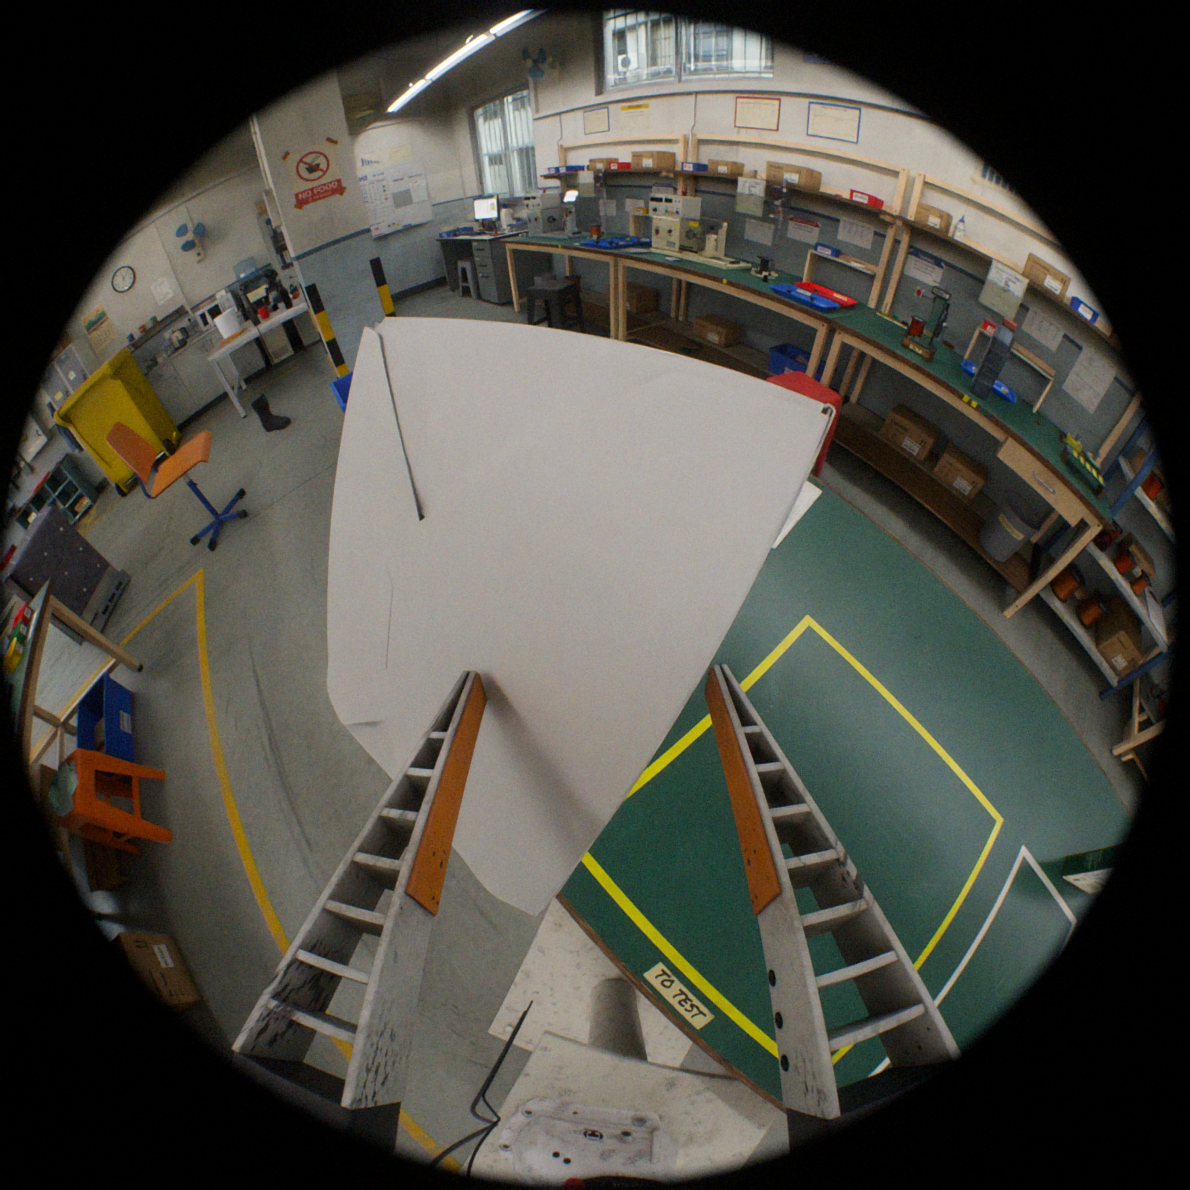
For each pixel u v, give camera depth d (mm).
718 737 101
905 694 469
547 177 2346
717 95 1146
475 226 3635
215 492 2094
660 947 334
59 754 852
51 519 996
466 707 102
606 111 1663
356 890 61
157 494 1331
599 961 824
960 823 356
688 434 71
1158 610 675
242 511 1843
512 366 101
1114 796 279
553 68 1442
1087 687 1047
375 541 151
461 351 112
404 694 158
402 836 77
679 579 78
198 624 1481
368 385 138
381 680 170
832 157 1082
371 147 2365
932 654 498
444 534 120
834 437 1818
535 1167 142
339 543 172
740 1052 247
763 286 1557
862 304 1577
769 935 56
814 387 1488
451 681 132
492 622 113
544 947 850
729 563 72
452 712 104
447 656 131
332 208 993
